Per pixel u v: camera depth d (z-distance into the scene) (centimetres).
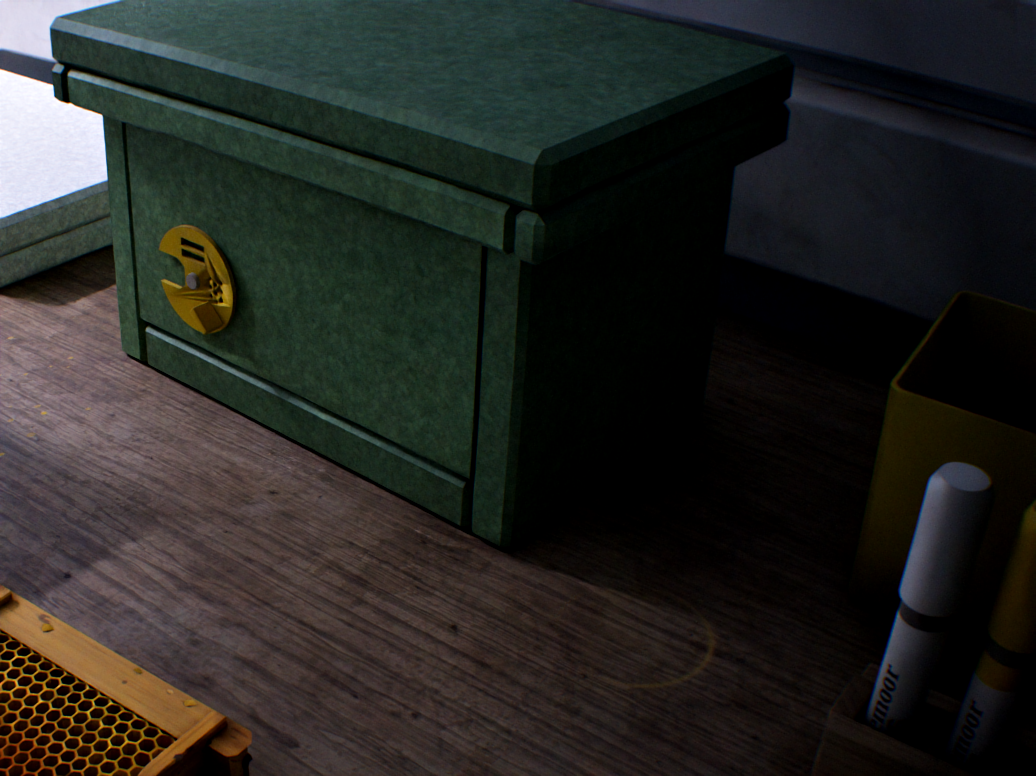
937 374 51.8
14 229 75.1
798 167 61.2
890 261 59.7
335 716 46.6
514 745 45.0
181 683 48.4
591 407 54.2
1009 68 53.7
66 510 57.7
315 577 53.2
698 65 51.3
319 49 53.8
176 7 60.5
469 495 54.3
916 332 63.9
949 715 37.8
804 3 59.4
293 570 53.6
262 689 47.9
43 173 80.1
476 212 46.0
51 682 44.8
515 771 43.9
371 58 52.5
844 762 37.8
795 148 60.9
